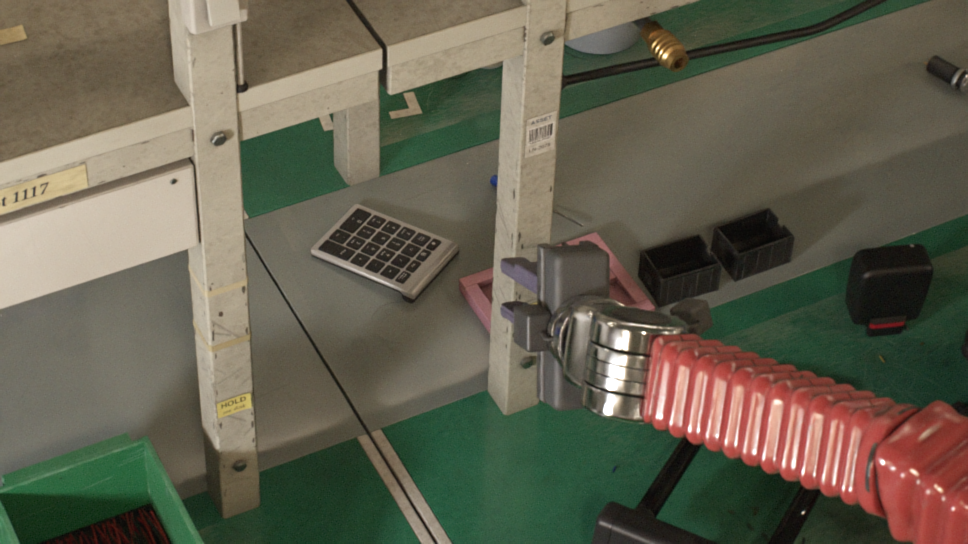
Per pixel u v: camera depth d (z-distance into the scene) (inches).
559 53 74.80
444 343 88.95
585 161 97.22
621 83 101.17
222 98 69.10
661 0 75.65
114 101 68.98
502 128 77.77
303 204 94.94
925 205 95.36
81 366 87.76
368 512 82.40
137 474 79.34
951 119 99.65
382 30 71.78
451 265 92.28
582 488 83.38
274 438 85.10
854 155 97.74
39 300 90.45
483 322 89.63
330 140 97.99
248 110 70.09
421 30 71.81
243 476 81.04
